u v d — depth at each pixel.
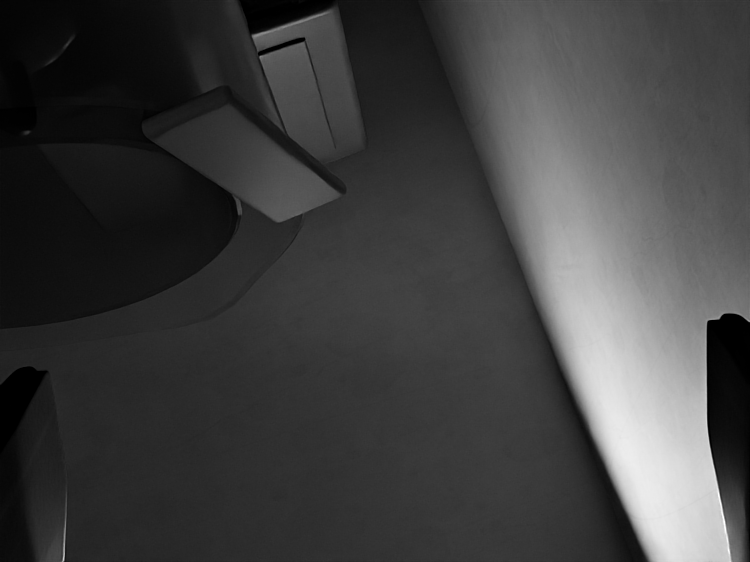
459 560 1.161
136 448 1.196
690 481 0.888
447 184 1.256
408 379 1.206
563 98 0.891
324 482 1.183
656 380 0.890
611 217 0.869
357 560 1.164
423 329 1.218
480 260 1.235
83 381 1.214
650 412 0.933
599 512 1.170
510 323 1.218
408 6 1.307
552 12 0.850
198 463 1.190
